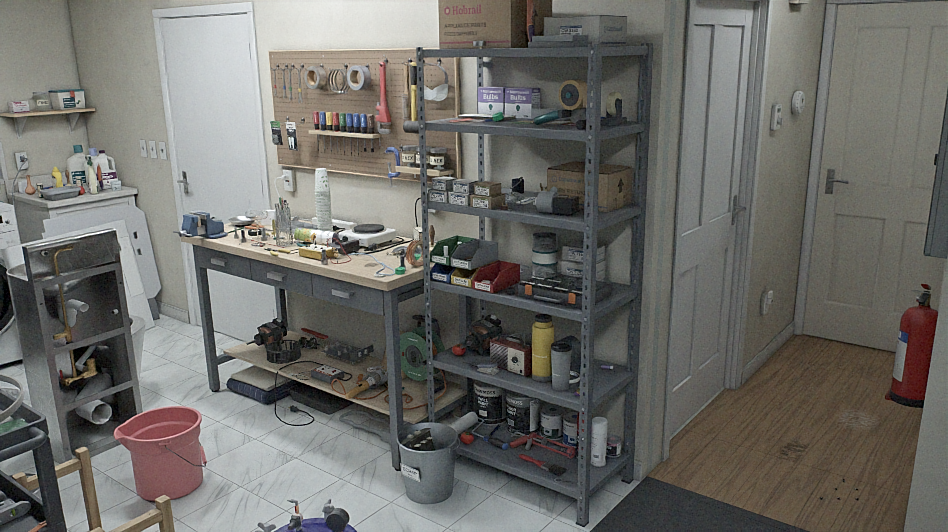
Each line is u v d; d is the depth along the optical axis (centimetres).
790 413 394.2
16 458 363.4
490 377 317.7
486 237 358.7
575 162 313.5
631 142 303.0
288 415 401.7
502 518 311.1
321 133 399.3
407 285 331.3
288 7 405.8
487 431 352.3
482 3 290.8
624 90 299.8
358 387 373.6
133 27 499.9
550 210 287.9
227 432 384.9
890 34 431.1
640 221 302.4
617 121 286.5
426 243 322.3
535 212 292.8
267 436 380.3
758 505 316.6
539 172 332.6
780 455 354.5
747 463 348.3
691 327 375.5
